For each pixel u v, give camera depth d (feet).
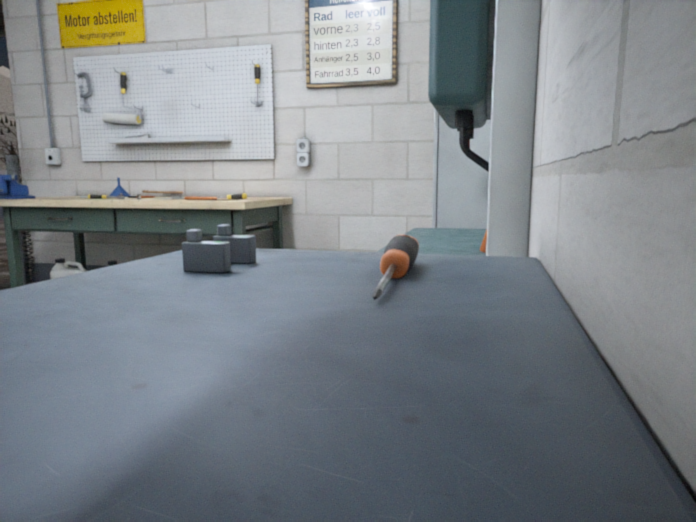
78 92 10.584
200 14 9.767
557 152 1.586
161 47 10.065
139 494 0.494
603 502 0.480
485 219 5.145
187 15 9.836
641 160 0.714
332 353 0.890
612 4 0.934
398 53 8.957
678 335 0.558
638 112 0.739
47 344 0.951
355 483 0.509
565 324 1.067
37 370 0.821
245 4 9.520
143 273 1.679
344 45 9.131
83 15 10.377
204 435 0.606
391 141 9.203
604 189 0.931
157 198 9.035
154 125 10.260
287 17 9.358
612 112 0.895
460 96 2.931
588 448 0.575
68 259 11.344
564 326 1.052
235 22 9.617
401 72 8.990
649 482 0.512
